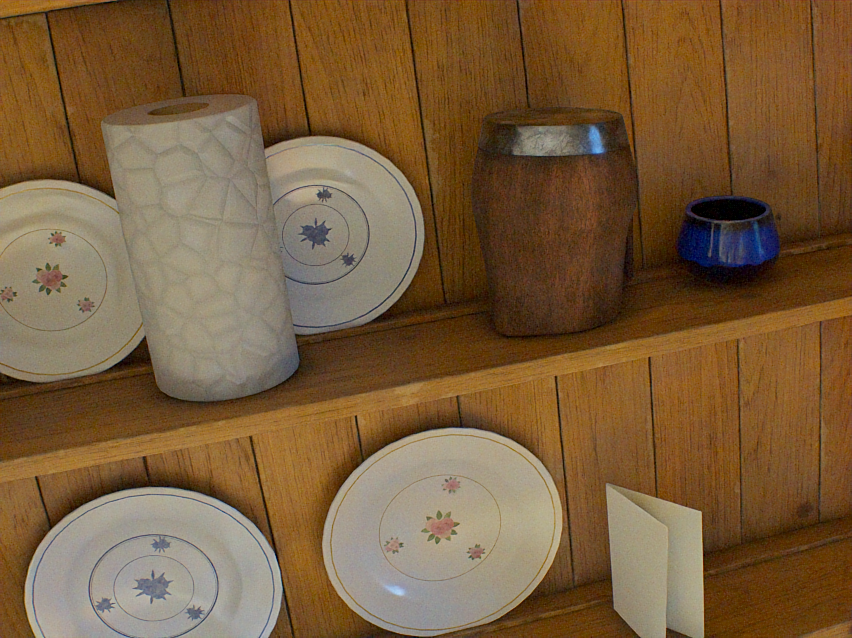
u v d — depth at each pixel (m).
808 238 1.089
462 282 1.011
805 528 1.193
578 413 1.081
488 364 0.852
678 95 1.010
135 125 0.760
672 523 1.002
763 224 0.945
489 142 0.870
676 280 1.003
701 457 1.134
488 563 1.091
